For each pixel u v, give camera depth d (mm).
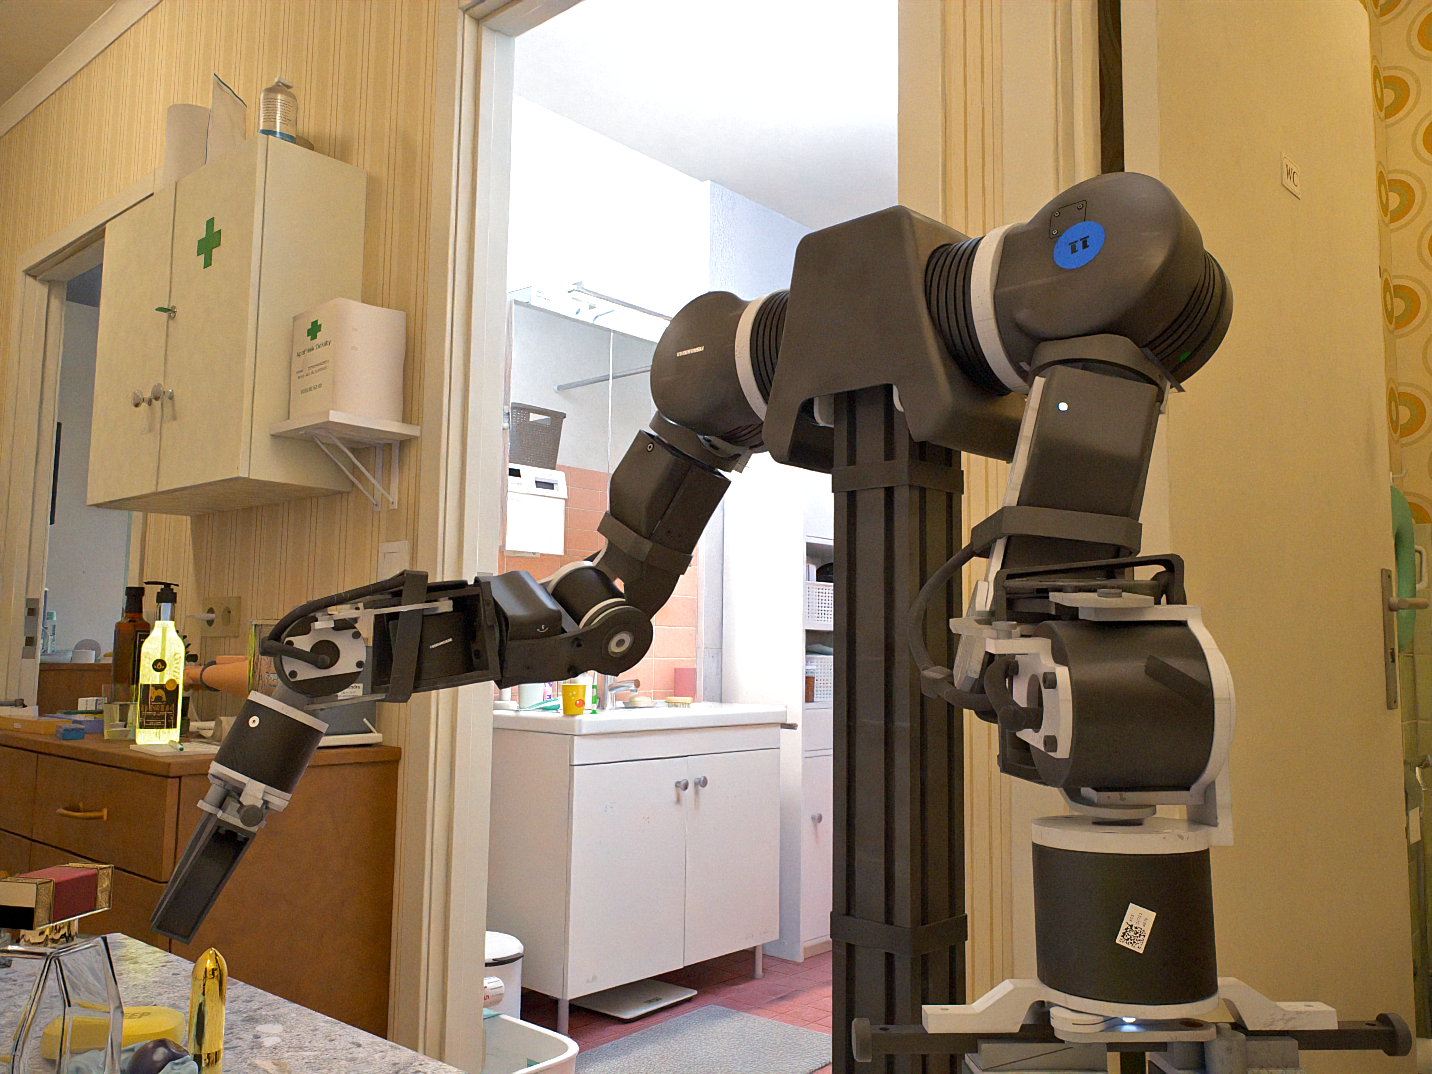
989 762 1182
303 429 1873
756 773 3368
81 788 1801
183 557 2489
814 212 4258
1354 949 1551
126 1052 653
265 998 827
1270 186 1496
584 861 2848
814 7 2905
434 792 1813
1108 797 379
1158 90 1251
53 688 3462
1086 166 1203
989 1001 372
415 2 2051
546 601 851
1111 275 605
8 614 3263
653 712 3061
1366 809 1627
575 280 3521
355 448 2057
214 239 2029
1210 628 1262
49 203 3267
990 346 667
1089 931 357
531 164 3414
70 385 4341
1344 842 1548
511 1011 2678
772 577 3757
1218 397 1321
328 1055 714
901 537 713
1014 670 407
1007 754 469
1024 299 643
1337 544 1607
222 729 1823
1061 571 472
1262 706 1361
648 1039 2816
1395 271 2764
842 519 747
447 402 1875
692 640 3814
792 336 758
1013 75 1219
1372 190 1853
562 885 2827
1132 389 604
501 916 2971
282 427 1894
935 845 709
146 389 2174
